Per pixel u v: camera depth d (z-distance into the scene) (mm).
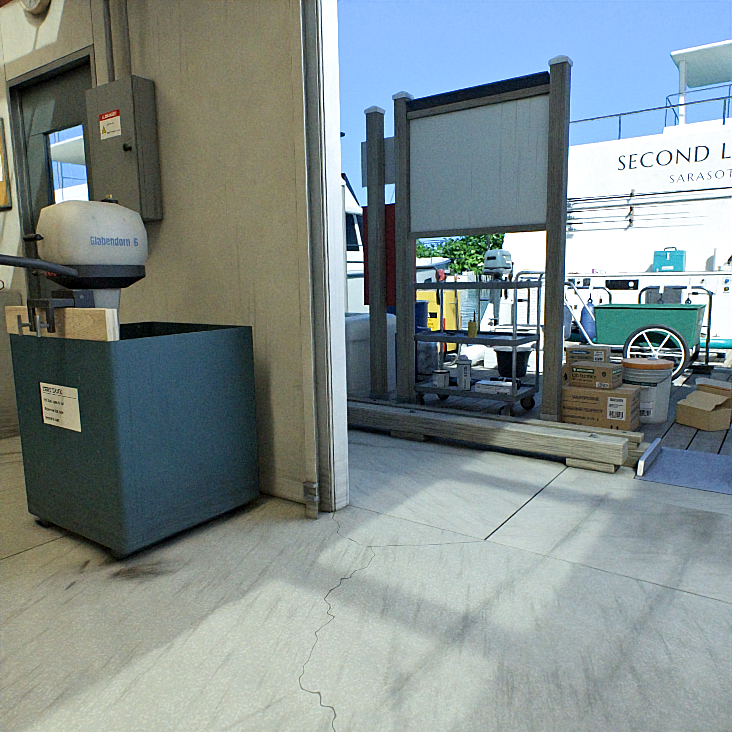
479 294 7001
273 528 2224
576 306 7905
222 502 2267
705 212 7412
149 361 1965
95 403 1926
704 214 7421
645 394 3613
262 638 1547
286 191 2284
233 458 2298
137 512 1967
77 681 1394
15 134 3407
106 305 2136
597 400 3416
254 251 2424
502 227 3489
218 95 2427
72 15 2932
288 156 2256
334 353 2294
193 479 2147
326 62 2139
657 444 2996
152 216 2681
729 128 7179
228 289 2542
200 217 2585
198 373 2132
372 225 3993
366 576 1856
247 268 2460
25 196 3474
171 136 2626
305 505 2442
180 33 2508
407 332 3946
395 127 3795
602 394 3396
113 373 1864
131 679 1398
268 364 2462
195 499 2161
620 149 7896
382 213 3996
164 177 2689
